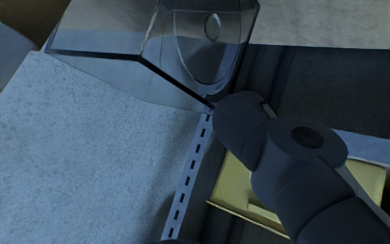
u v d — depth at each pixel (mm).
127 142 592
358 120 880
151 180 694
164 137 700
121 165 592
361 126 872
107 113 530
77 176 505
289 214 55
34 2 52
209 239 1006
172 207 595
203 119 615
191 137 814
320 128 67
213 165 987
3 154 396
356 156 462
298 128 65
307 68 997
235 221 972
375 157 450
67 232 515
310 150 60
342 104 913
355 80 914
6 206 416
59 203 487
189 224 925
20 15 51
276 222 507
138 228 692
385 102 860
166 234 585
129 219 655
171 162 752
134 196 652
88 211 545
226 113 75
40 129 430
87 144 507
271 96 1026
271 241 908
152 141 663
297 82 1000
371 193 454
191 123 797
